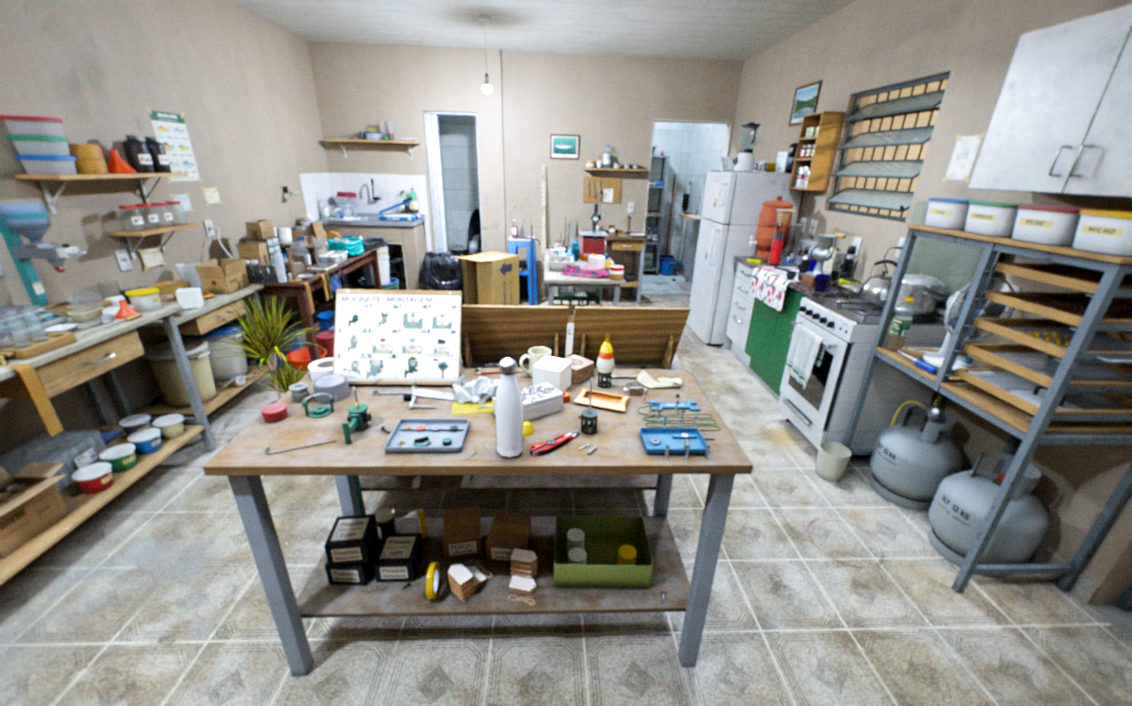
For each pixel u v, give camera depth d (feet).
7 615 5.524
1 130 6.928
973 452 7.680
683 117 17.438
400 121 16.781
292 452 3.943
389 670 5.041
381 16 12.773
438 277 16.614
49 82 7.590
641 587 5.222
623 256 19.424
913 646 5.449
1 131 6.928
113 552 6.442
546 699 4.806
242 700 4.724
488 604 5.008
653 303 19.058
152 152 9.026
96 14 8.372
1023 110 5.962
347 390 4.876
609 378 5.489
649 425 4.507
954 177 8.072
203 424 8.439
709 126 20.291
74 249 7.015
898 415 8.498
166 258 9.957
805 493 8.002
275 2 11.863
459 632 5.469
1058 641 5.555
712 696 4.874
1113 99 5.015
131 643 5.249
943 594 6.138
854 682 5.046
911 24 9.060
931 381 6.594
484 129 16.989
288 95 14.600
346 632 5.433
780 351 10.860
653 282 22.584
